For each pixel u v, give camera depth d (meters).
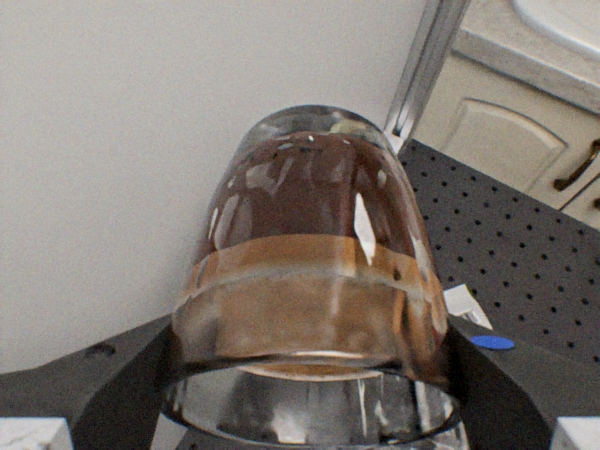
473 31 0.589
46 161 0.103
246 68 0.164
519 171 0.742
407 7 0.333
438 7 0.380
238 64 0.157
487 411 0.093
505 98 0.654
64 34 0.091
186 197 0.173
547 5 0.599
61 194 0.113
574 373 0.085
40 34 0.086
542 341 0.448
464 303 0.446
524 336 0.449
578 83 0.568
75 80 0.099
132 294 0.173
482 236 0.497
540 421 0.072
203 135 0.161
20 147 0.095
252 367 0.155
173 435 0.355
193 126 0.152
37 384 0.082
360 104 0.355
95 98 0.107
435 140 0.785
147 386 0.103
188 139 0.153
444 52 0.409
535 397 0.075
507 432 0.084
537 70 0.583
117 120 0.117
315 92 0.245
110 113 0.114
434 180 0.527
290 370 0.156
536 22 0.590
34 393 0.078
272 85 0.191
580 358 0.443
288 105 0.219
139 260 0.165
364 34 0.271
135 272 0.167
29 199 0.104
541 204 0.521
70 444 0.070
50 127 0.099
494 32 0.590
